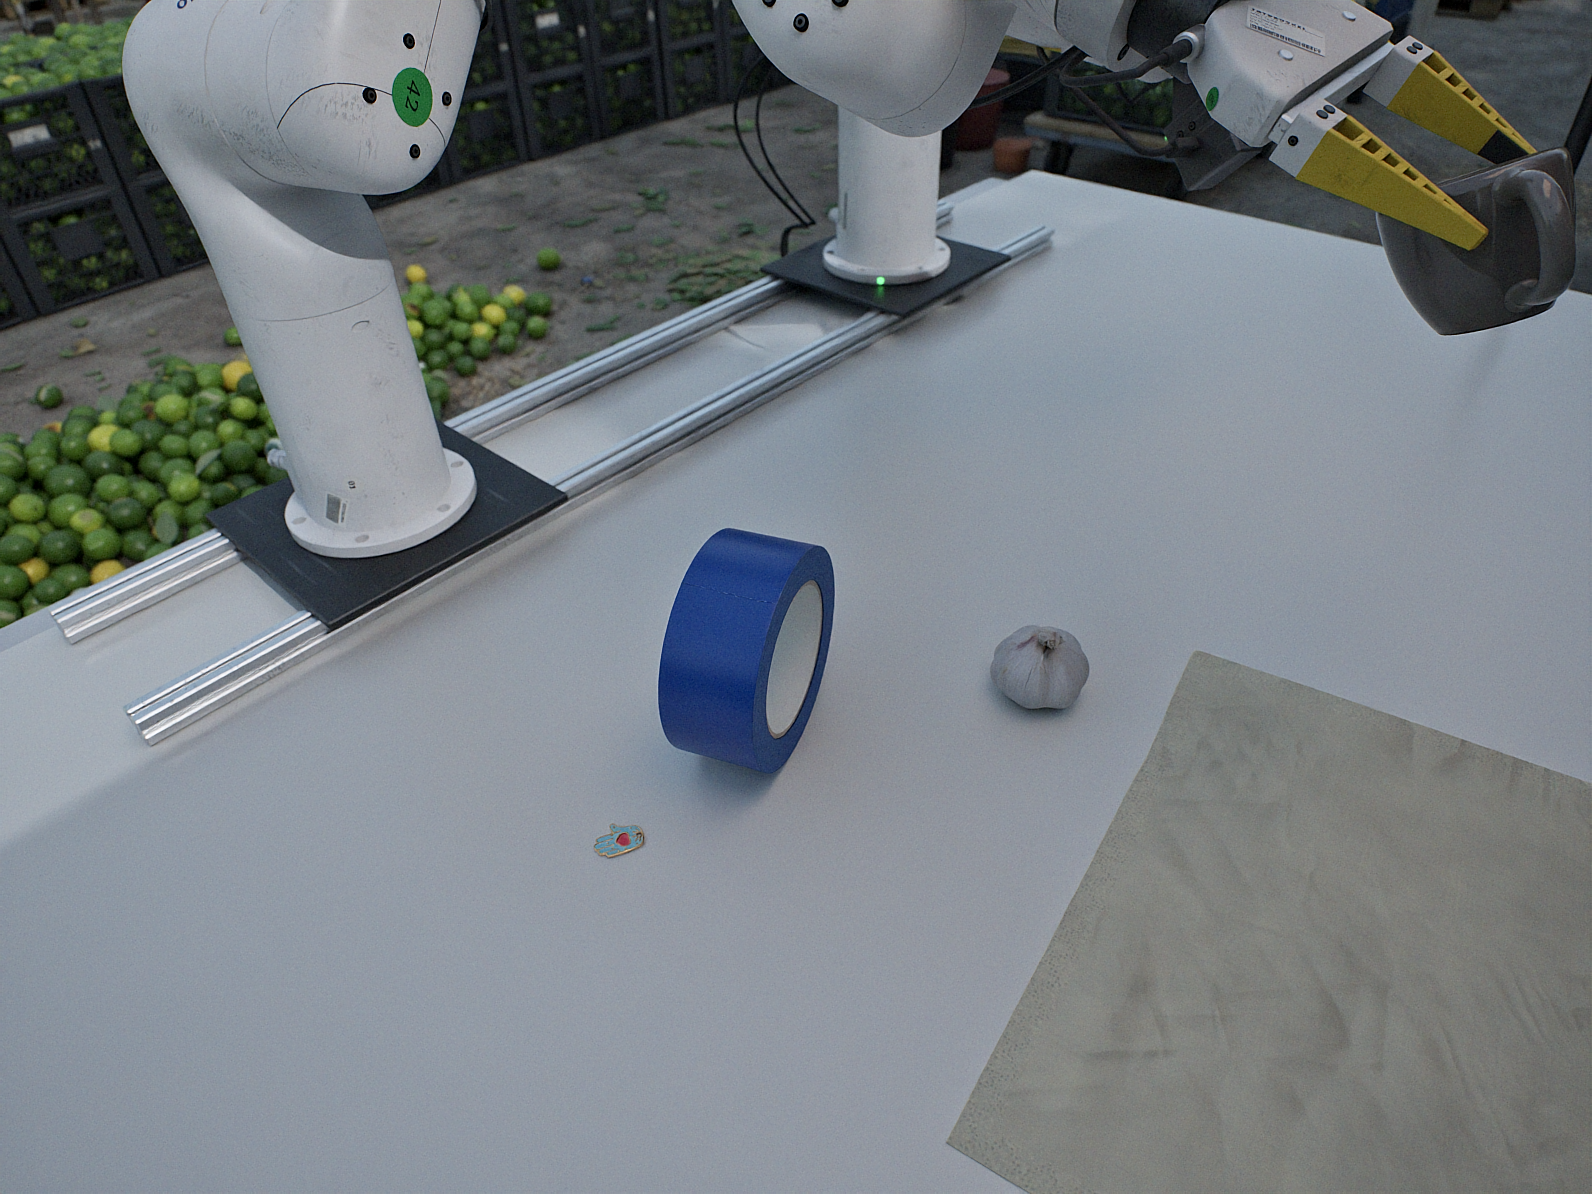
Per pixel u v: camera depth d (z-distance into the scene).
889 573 0.648
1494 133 0.378
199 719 0.565
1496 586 0.618
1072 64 0.428
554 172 3.850
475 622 0.624
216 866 0.486
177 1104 0.395
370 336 0.577
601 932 0.452
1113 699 0.554
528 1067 0.404
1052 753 0.525
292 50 0.439
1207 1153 0.369
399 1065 0.406
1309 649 0.580
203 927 0.459
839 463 0.753
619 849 0.485
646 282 2.948
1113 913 0.449
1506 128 0.378
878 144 0.883
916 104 0.452
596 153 4.027
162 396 2.194
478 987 0.432
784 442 0.780
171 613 0.641
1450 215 0.341
